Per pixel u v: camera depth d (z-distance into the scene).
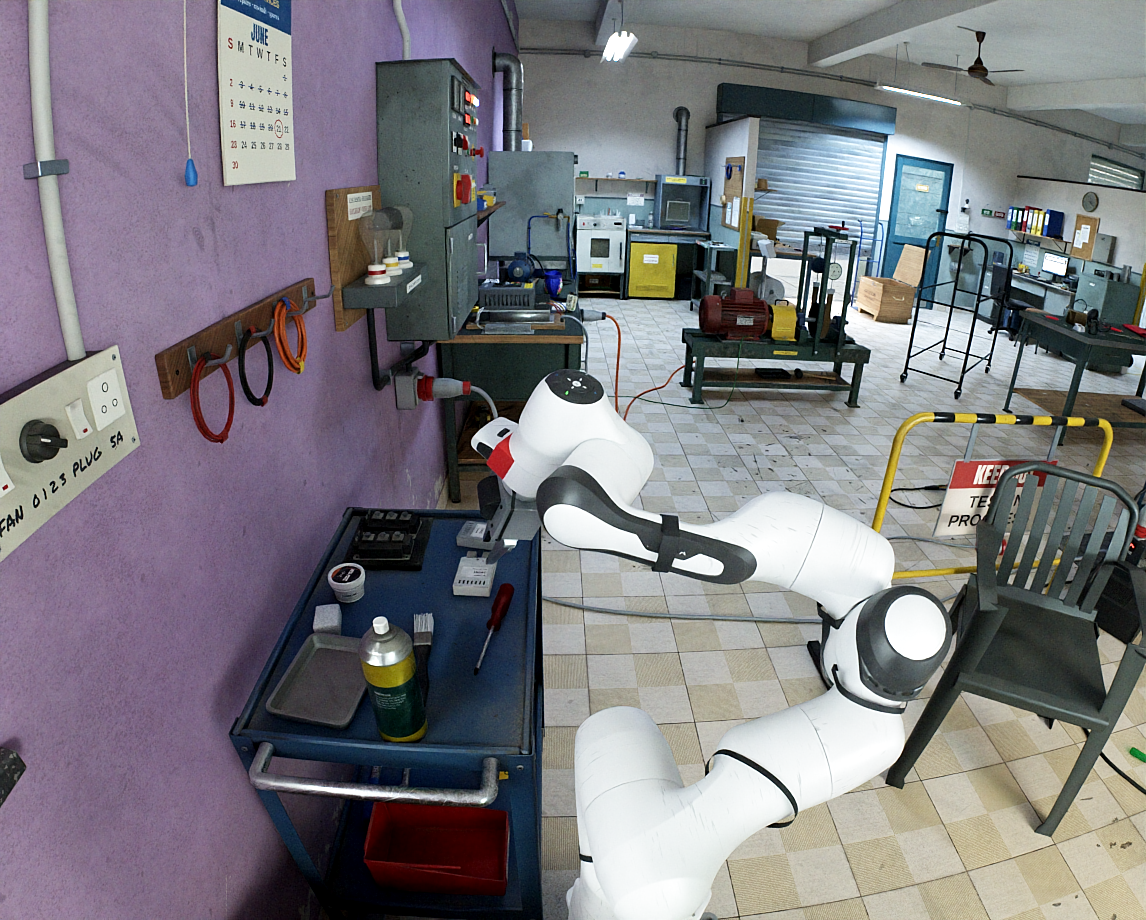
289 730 0.728
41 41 0.374
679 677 1.883
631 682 1.861
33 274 0.445
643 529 0.669
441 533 1.191
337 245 1.263
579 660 1.946
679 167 7.020
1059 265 6.496
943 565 2.434
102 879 0.469
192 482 0.762
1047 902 1.067
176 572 0.713
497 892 0.945
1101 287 5.409
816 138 6.988
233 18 0.715
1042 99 6.109
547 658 1.949
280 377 1.056
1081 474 1.398
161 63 0.591
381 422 1.755
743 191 5.666
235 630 0.866
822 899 1.182
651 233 6.953
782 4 5.148
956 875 1.189
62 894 0.404
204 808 0.707
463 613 0.978
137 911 0.510
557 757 1.588
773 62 6.657
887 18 4.713
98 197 0.526
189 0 0.614
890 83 5.929
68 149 0.465
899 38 4.762
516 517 0.855
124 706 0.573
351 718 0.737
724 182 6.262
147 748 0.604
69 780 0.459
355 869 0.971
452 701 0.804
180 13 0.603
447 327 1.784
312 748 0.707
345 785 0.656
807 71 6.681
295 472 1.132
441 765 0.723
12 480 0.392
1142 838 1.155
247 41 0.770
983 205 7.443
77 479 0.478
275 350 1.030
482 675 0.854
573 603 2.191
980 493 1.580
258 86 0.833
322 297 1.111
